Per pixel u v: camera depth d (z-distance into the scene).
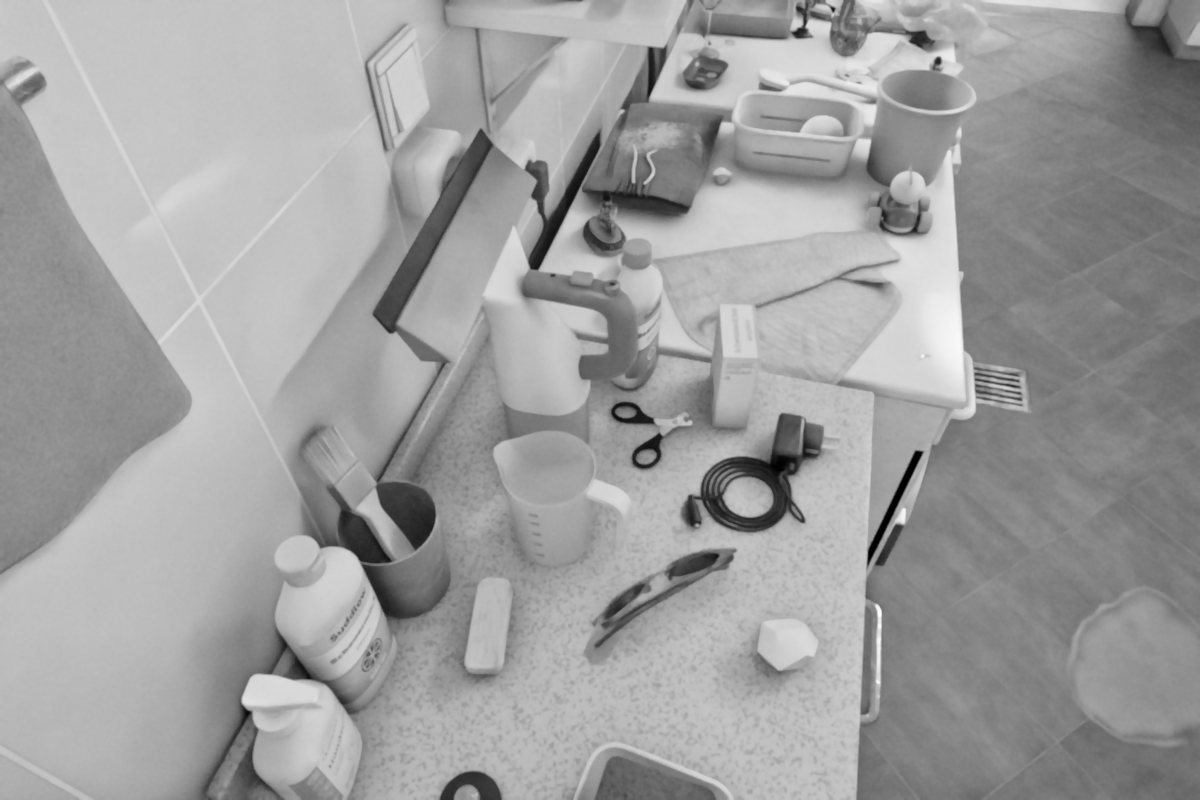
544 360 0.752
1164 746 1.479
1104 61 3.373
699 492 0.840
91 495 0.323
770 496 0.836
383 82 0.655
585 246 1.158
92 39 0.395
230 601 0.600
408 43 0.683
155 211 0.456
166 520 0.514
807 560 0.783
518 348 0.744
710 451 0.878
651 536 0.804
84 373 0.310
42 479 0.303
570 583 0.769
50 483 0.306
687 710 0.685
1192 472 1.905
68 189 0.398
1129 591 1.694
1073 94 3.180
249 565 0.616
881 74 1.486
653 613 0.747
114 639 0.488
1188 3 3.329
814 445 0.848
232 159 0.510
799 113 1.324
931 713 1.525
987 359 2.172
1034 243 2.521
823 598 0.755
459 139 0.748
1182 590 1.694
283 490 0.643
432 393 0.888
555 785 0.645
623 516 0.708
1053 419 2.023
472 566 0.783
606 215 1.124
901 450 1.038
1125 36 3.536
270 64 0.529
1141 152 2.880
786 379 0.951
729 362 0.821
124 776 0.521
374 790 0.644
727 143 1.348
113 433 0.330
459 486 0.849
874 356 0.997
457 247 0.680
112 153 0.419
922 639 1.627
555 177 1.230
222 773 0.617
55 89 0.380
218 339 0.531
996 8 3.758
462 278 0.668
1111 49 3.449
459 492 0.844
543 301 0.747
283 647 0.690
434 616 0.747
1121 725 1.505
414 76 0.703
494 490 0.845
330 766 0.592
